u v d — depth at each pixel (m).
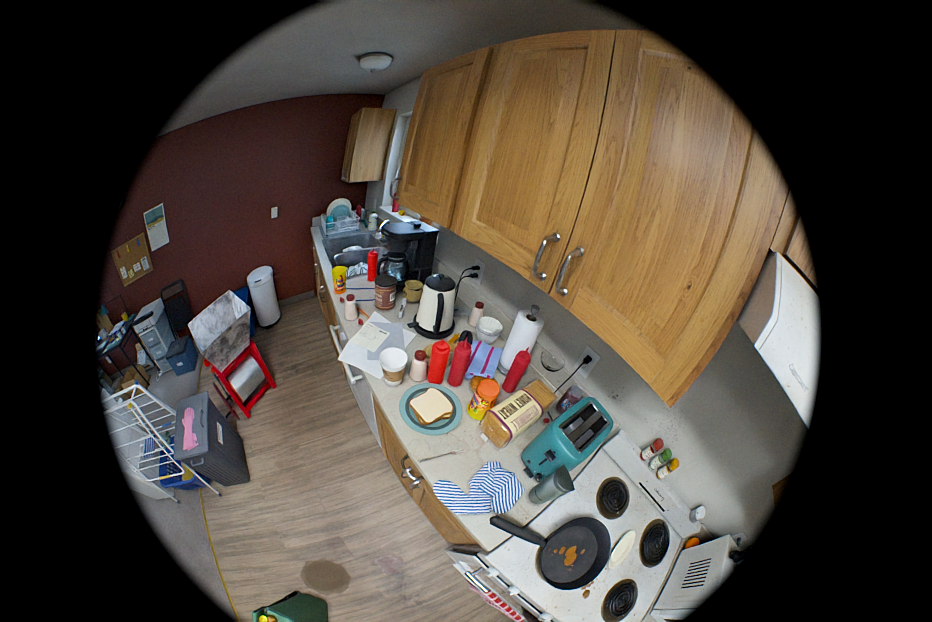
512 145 0.433
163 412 0.737
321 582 0.583
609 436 0.771
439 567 0.895
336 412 1.605
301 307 2.381
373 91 1.215
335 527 0.950
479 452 0.695
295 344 1.976
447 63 0.408
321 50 0.319
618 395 0.721
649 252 0.295
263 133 0.933
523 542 0.465
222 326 1.132
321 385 1.741
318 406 1.594
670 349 0.303
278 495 0.951
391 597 0.648
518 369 0.815
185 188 0.627
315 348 2.007
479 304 1.099
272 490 0.956
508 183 0.493
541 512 0.559
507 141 0.437
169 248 0.784
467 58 0.347
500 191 0.521
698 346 0.245
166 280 0.894
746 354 0.261
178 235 0.822
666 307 0.294
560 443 0.548
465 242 1.187
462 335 1.040
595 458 0.706
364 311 1.092
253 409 1.346
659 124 0.151
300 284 2.356
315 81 0.683
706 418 0.397
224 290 1.632
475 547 0.612
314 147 1.430
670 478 0.503
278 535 0.721
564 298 0.480
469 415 0.794
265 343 1.873
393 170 1.704
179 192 0.589
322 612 0.363
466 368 0.835
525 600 0.352
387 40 0.381
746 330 0.133
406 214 1.744
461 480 0.614
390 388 0.815
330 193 1.919
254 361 1.335
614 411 0.743
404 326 1.066
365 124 1.269
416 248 1.210
